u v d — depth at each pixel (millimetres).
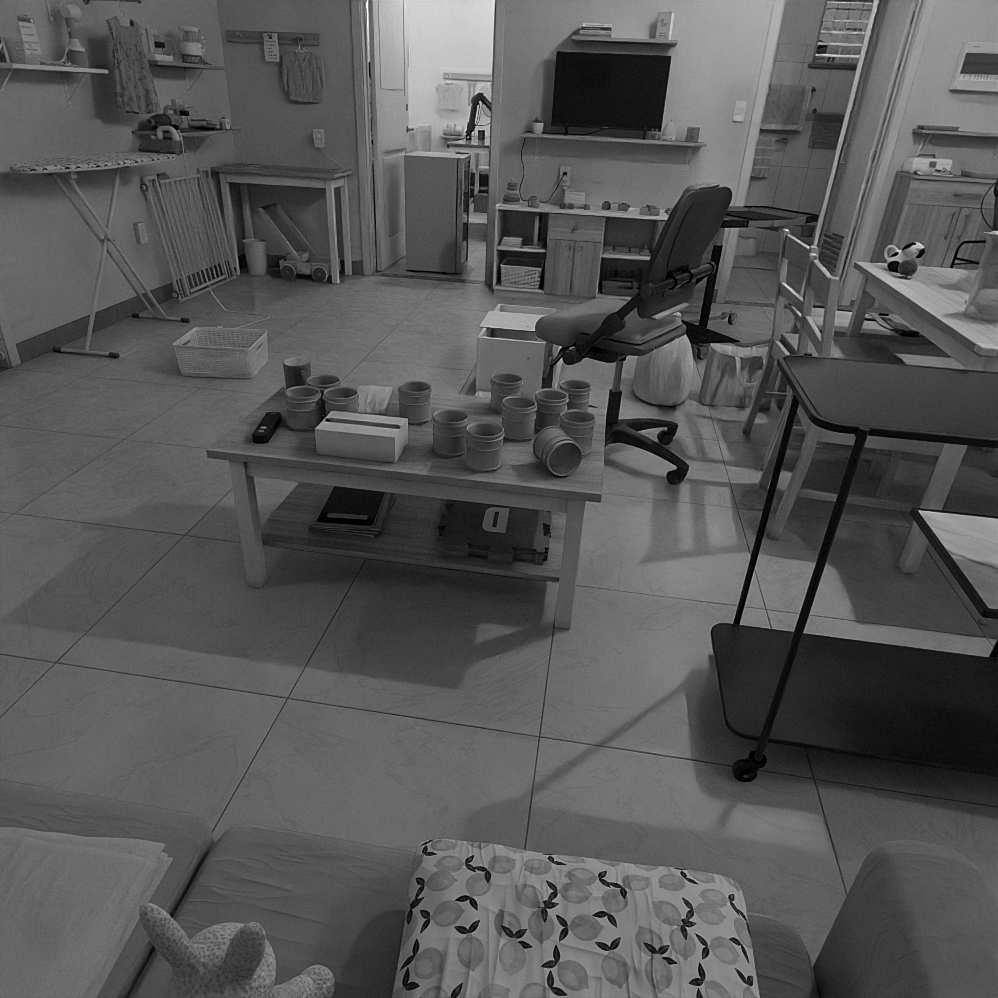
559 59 4605
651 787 1510
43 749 1529
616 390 2757
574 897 723
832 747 1474
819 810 1478
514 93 4855
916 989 640
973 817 1479
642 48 4619
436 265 5732
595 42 4644
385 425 1828
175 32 4478
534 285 5198
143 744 1551
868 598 2135
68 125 3696
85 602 1963
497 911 708
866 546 2393
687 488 2702
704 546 2349
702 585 2157
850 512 2593
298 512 2157
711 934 707
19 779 1461
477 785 1496
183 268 4696
